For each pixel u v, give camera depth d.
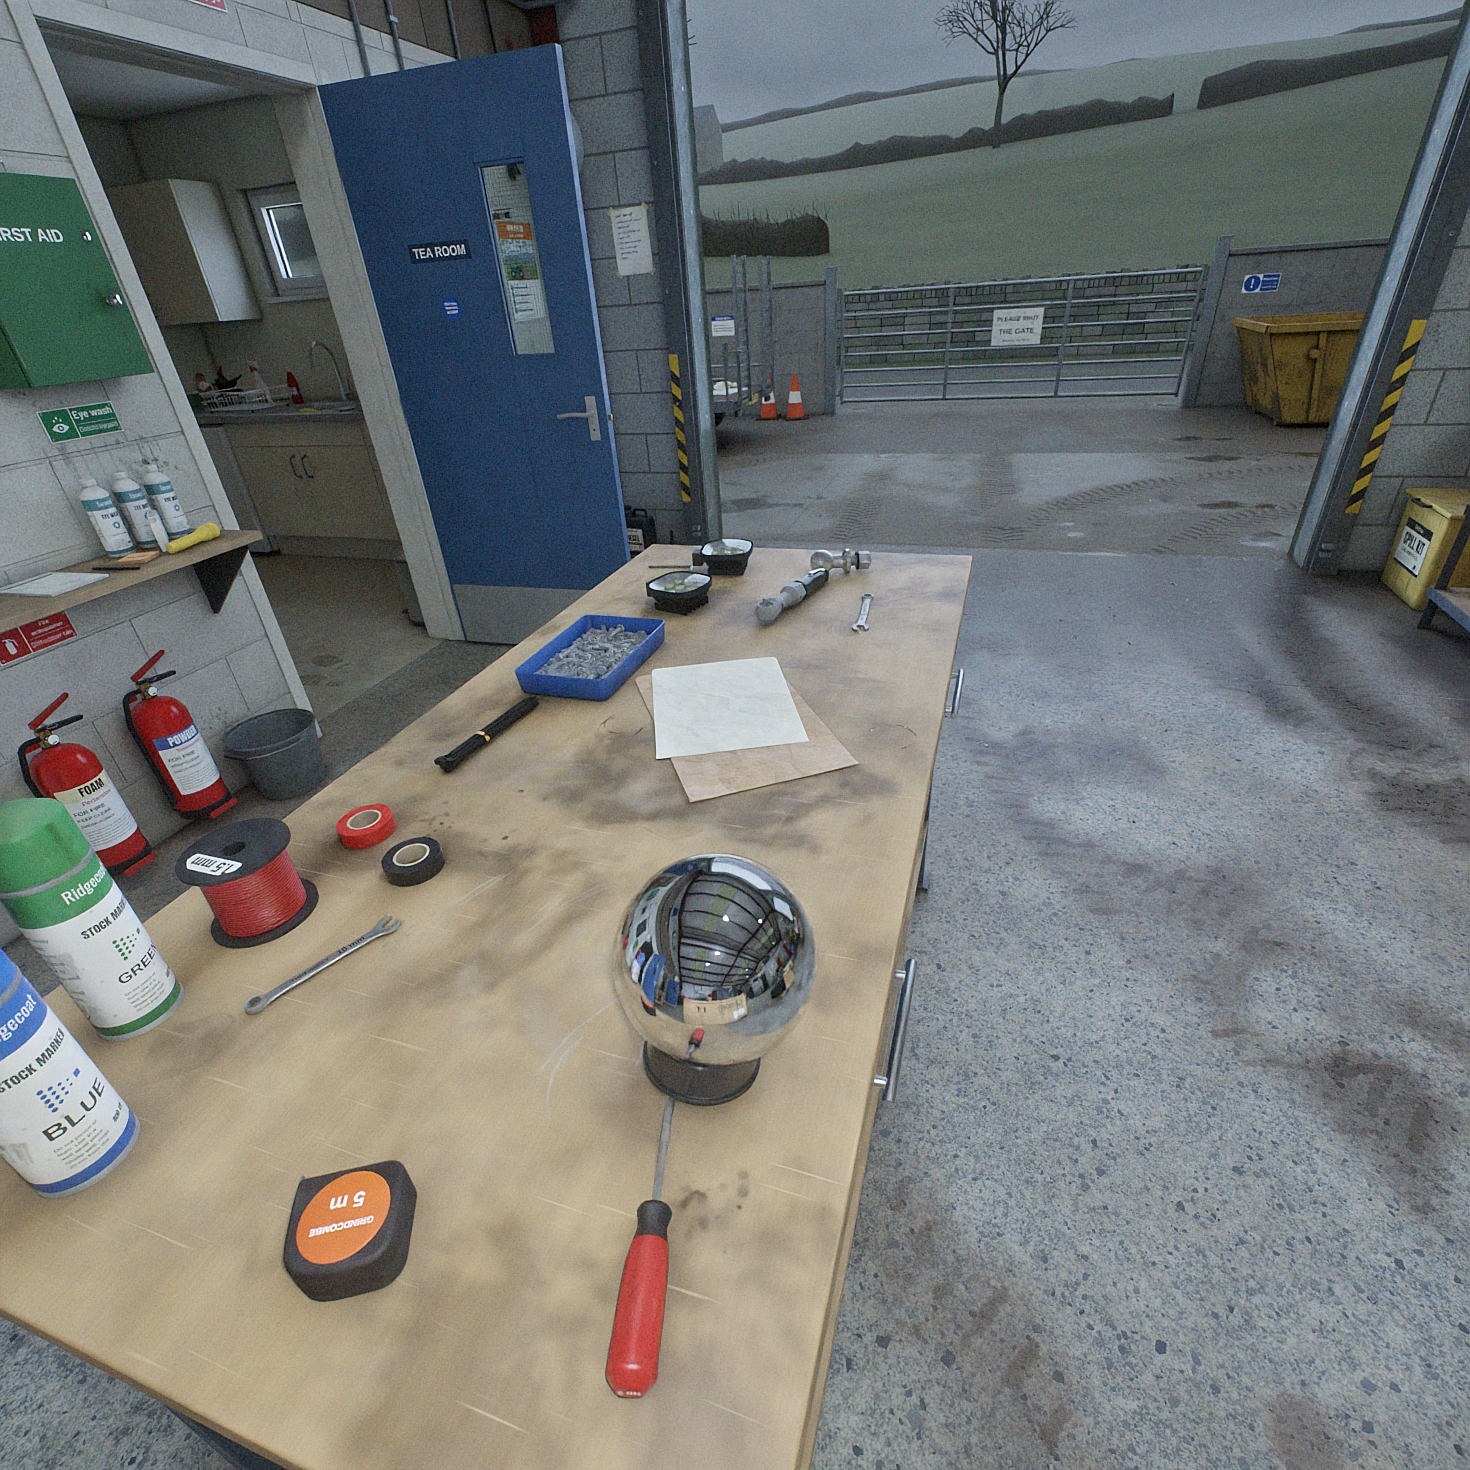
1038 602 3.642
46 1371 1.196
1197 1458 1.025
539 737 1.059
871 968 0.668
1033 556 4.217
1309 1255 1.222
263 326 4.992
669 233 3.871
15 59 1.852
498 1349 0.443
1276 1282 1.193
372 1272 0.461
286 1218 0.515
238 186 4.559
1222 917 1.852
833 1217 0.493
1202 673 2.926
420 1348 0.446
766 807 0.883
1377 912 1.833
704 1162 0.530
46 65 1.905
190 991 0.696
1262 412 7.146
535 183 2.551
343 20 2.689
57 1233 0.516
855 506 5.377
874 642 1.260
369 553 5.023
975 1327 1.168
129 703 2.270
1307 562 3.777
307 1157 0.551
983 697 2.874
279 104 2.688
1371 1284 1.183
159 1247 0.504
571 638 1.306
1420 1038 1.539
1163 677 2.918
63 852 0.579
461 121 2.519
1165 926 1.838
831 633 1.303
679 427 4.365
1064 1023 1.623
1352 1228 1.251
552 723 1.091
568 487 3.088
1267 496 4.931
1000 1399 1.092
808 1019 0.626
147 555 2.083
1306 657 2.984
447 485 3.245
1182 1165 1.355
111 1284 0.486
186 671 2.422
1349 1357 1.107
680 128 3.739
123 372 2.024
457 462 3.174
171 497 2.217
